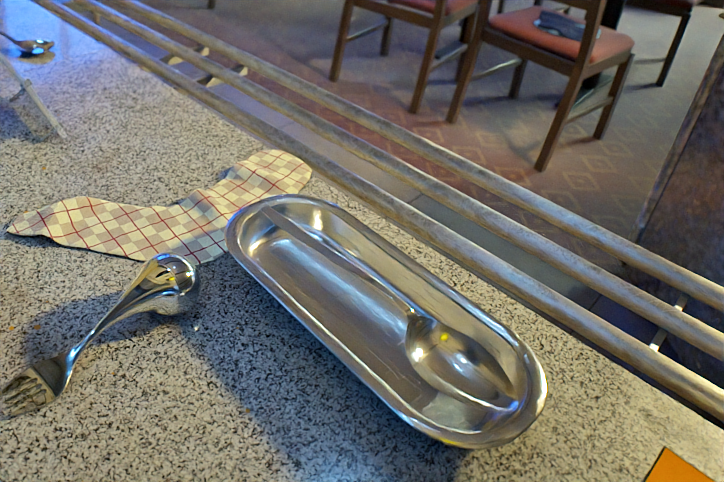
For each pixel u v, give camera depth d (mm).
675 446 354
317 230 556
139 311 445
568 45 1890
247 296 496
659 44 3081
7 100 822
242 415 393
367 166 2031
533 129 2239
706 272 1168
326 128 872
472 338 425
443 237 649
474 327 423
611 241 628
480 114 2355
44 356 439
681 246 1255
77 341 453
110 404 402
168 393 410
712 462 344
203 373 426
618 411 378
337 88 2576
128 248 547
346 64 2806
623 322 1361
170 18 1292
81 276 518
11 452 366
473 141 2166
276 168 664
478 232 1699
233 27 3252
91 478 352
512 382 387
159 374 425
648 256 600
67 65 927
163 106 803
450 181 1939
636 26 3349
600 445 357
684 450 351
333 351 400
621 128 2235
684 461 344
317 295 493
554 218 679
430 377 380
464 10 2358
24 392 408
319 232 555
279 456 364
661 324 532
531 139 2171
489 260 608
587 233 648
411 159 2065
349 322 465
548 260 621
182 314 479
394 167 781
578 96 2427
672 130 2214
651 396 387
